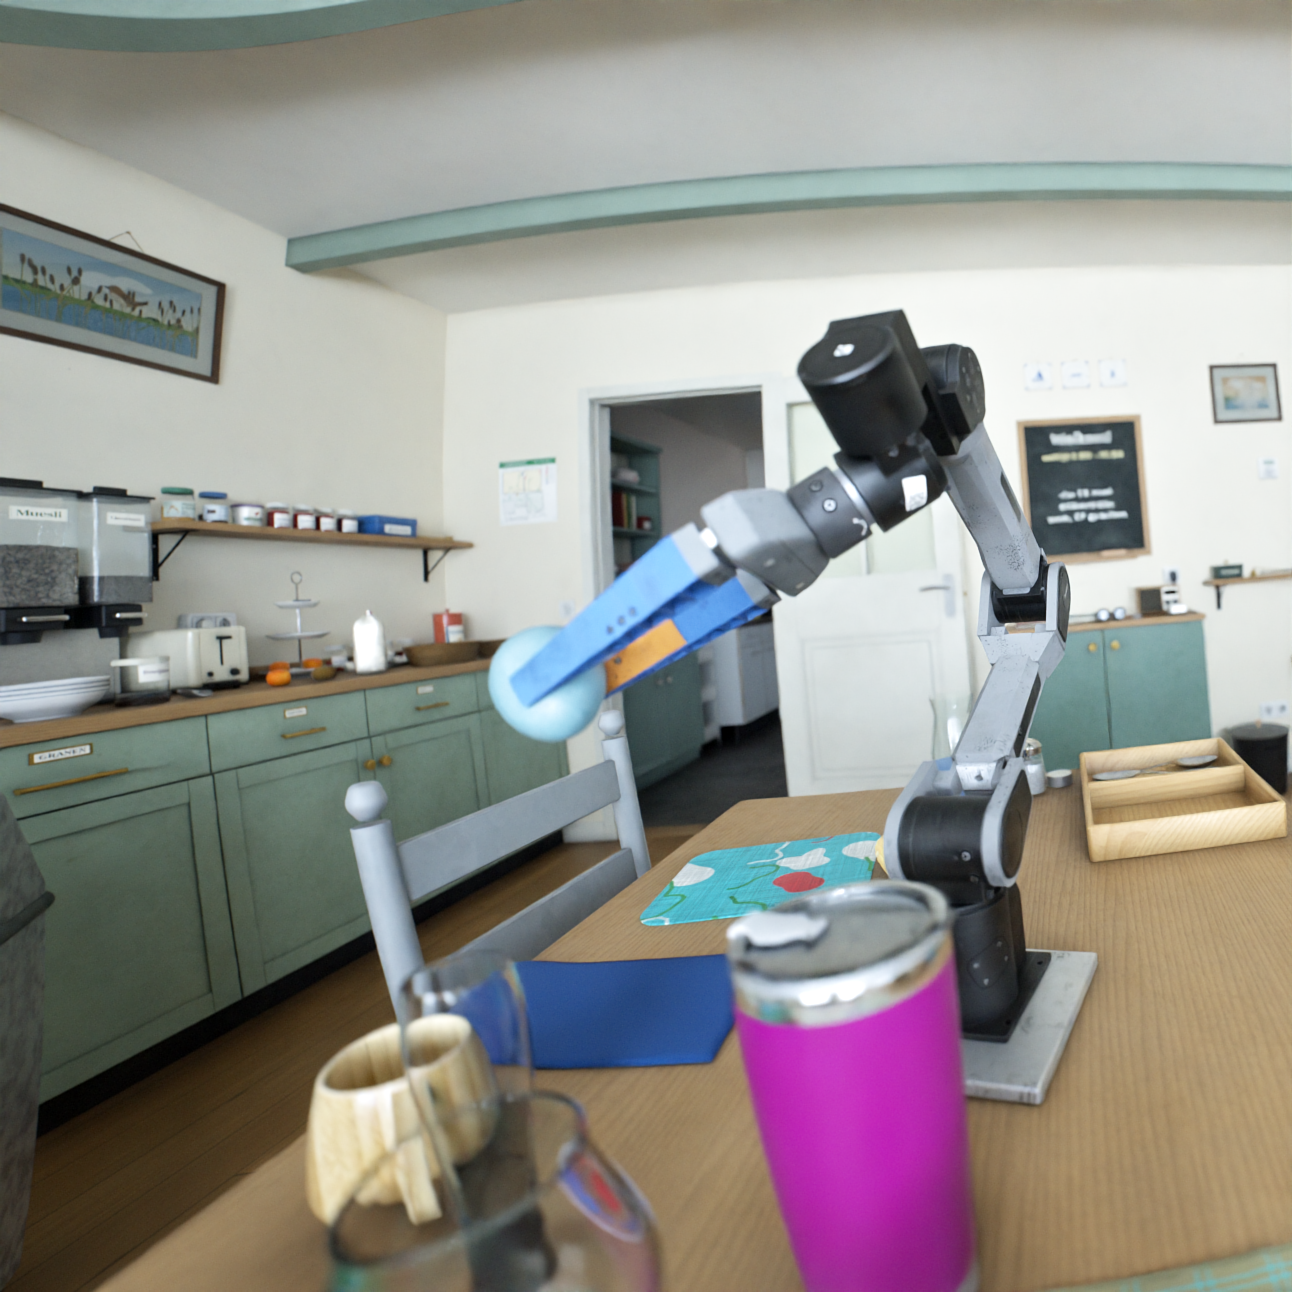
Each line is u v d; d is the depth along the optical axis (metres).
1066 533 3.037
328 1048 1.188
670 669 3.870
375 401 2.293
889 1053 0.214
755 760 4.076
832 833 0.810
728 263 2.703
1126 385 3.112
